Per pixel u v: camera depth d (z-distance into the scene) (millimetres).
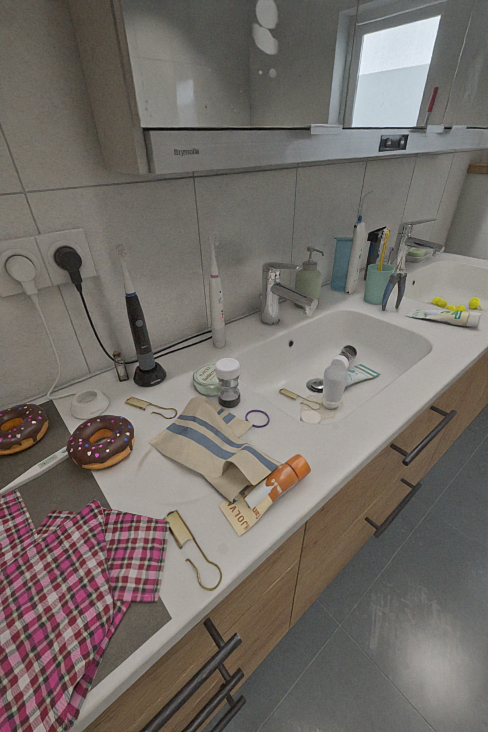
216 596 349
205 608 344
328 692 901
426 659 953
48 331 563
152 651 310
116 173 554
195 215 679
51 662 286
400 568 1155
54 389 637
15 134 454
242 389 633
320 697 893
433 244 1064
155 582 356
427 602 1069
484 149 1415
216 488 445
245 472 422
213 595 347
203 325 821
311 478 463
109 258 605
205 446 491
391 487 794
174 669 394
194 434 499
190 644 392
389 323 850
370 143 715
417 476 991
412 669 936
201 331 817
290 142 579
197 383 611
